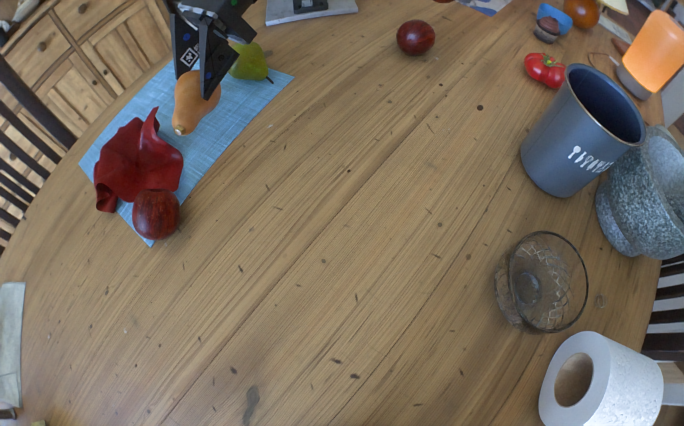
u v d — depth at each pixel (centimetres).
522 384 26.9
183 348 28.8
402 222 34.2
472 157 37.5
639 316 28.5
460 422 25.8
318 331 29.8
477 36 48.9
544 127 30.1
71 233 34.2
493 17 52.8
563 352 25.9
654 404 15.3
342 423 26.2
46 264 32.1
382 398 27.2
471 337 29.2
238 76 40.3
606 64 49.6
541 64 40.7
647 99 46.1
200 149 38.6
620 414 15.9
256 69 40.3
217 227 34.2
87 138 41.8
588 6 47.8
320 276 32.0
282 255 32.9
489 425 25.5
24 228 34.8
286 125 39.7
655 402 15.4
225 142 38.8
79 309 29.8
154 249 33.2
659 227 21.9
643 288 29.9
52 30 66.2
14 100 66.9
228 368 28.2
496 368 27.8
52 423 22.4
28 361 25.6
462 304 30.6
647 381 16.6
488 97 41.9
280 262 32.6
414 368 28.3
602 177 36.7
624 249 30.8
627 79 44.2
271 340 29.4
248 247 33.2
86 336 28.4
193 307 30.6
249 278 31.9
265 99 41.7
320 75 43.6
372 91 42.0
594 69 25.2
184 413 25.9
